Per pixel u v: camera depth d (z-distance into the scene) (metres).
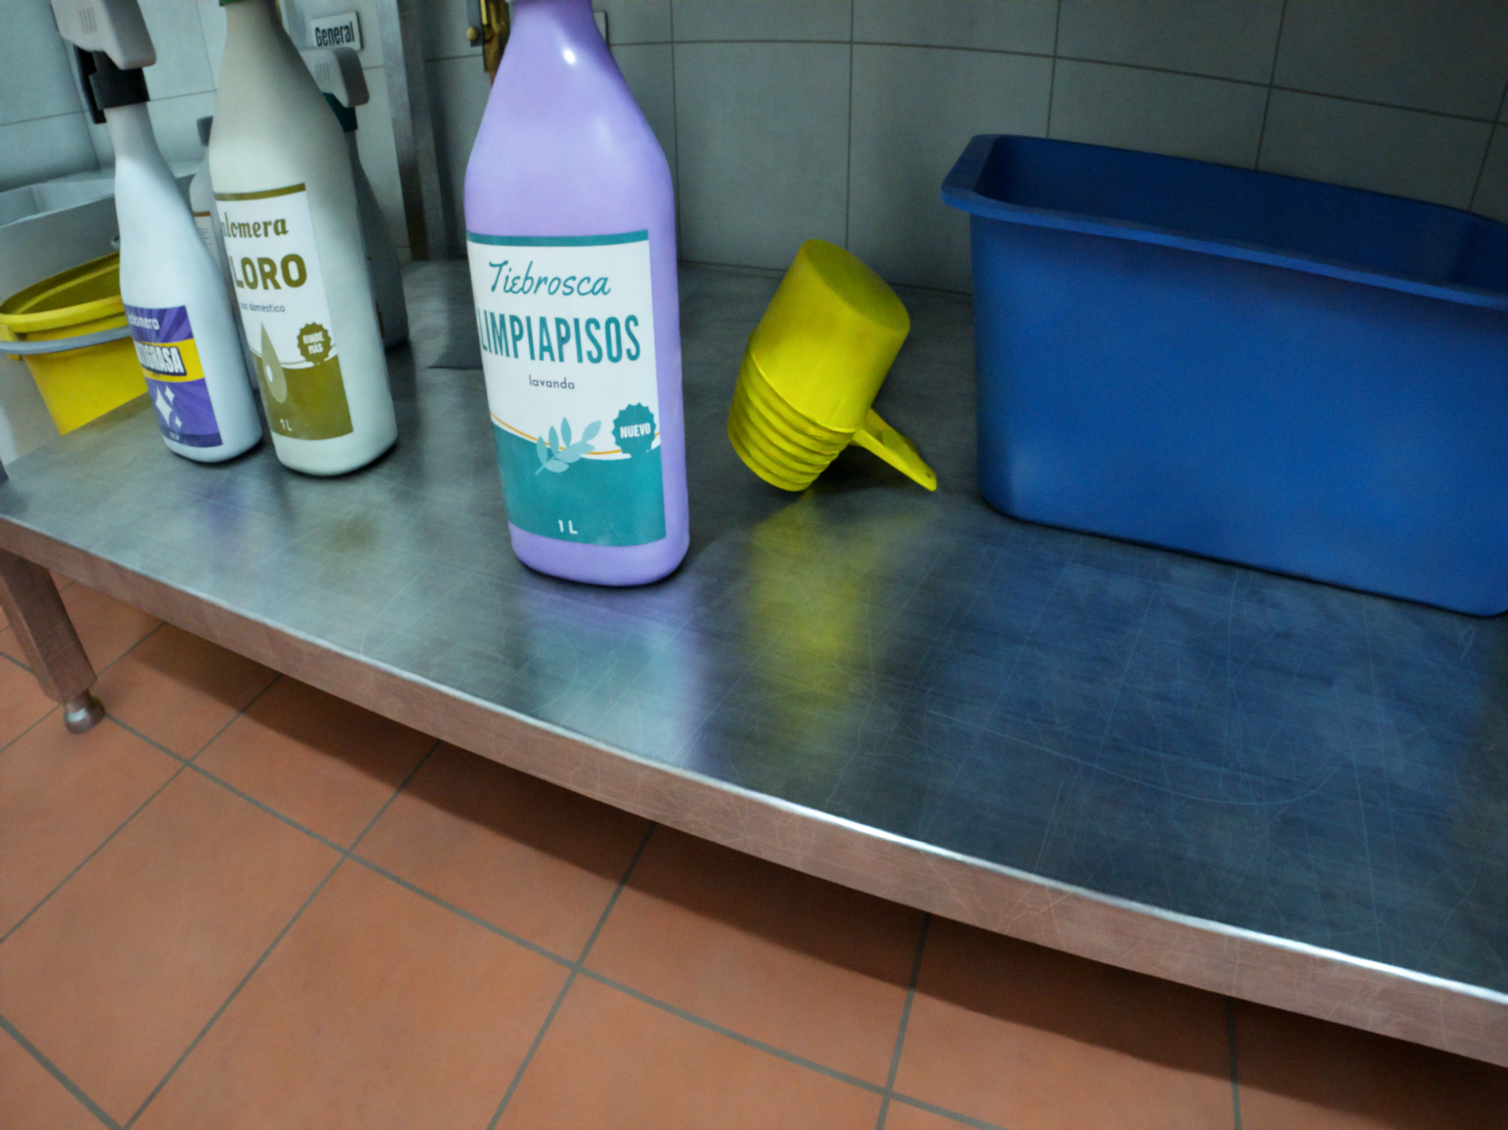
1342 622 0.372
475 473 0.498
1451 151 0.567
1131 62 0.641
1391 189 0.599
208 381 0.495
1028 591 0.395
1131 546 0.427
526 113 0.306
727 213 0.847
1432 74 0.551
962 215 0.759
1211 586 0.397
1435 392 0.322
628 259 0.323
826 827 0.290
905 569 0.411
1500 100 0.538
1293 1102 0.385
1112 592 0.394
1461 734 0.307
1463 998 0.220
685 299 0.774
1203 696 0.333
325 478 0.499
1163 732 0.317
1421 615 0.375
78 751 0.592
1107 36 0.640
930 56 0.704
